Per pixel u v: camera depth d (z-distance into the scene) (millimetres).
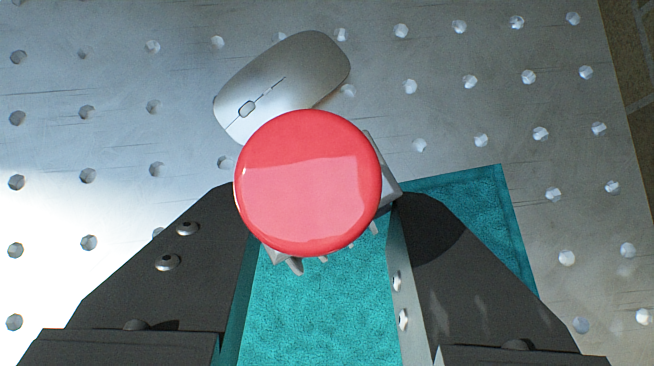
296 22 411
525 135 404
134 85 390
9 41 390
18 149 373
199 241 134
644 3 653
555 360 99
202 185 377
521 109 408
